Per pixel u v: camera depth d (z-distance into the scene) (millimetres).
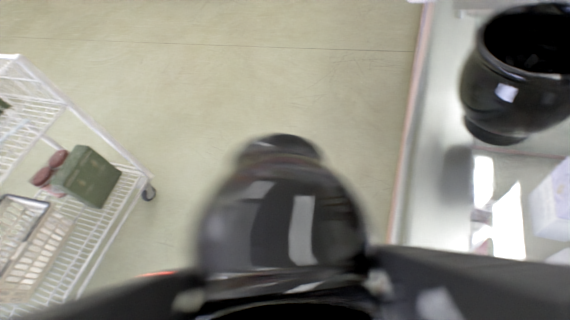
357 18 1935
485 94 245
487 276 51
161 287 109
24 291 1128
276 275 105
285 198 124
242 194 129
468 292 57
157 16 2476
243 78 1846
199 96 1839
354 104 1559
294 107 1633
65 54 2441
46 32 2720
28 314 68
